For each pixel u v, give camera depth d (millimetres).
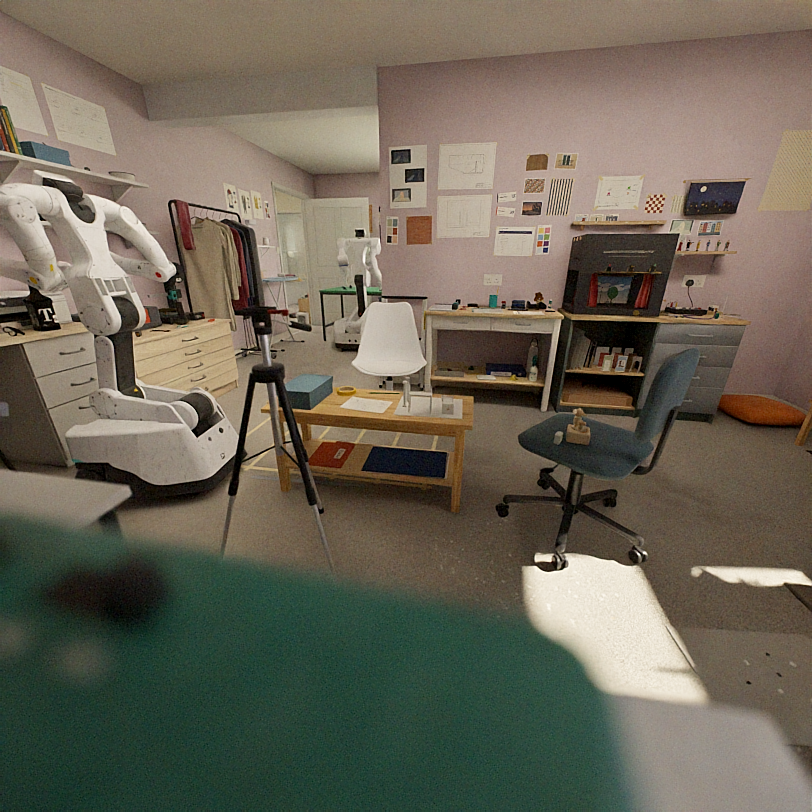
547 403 2804
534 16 2080
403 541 1517
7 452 2071
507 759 72
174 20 2132
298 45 2373
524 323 2624
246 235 3590
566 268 2878
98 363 1683
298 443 1167
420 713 79
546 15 2071
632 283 2735
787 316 2725
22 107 2185
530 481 1936
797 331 2748
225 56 2506
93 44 2374
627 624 1175
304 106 2770
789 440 2399
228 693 83
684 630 1153
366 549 1474
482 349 3231
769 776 176
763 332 2791
